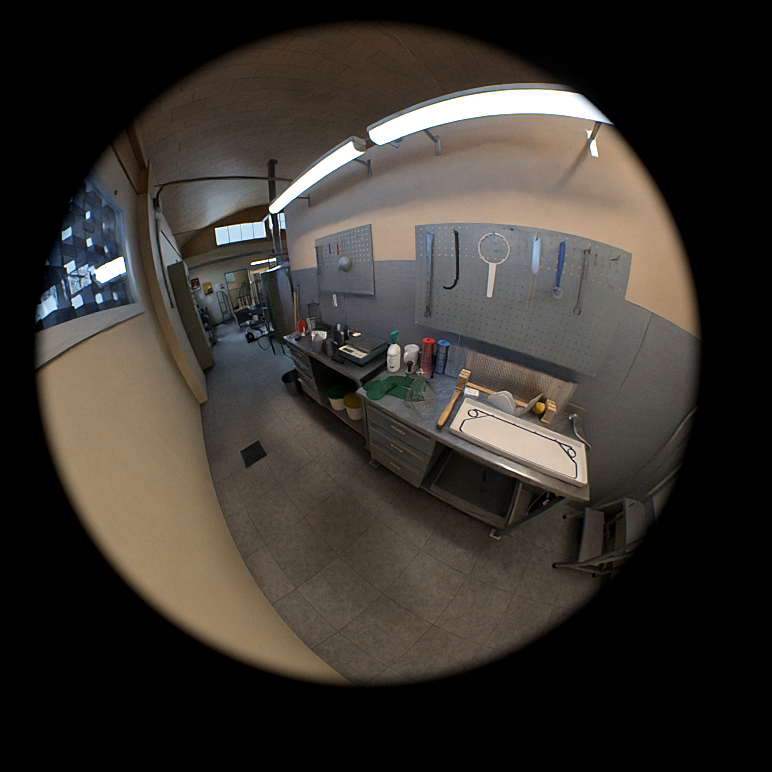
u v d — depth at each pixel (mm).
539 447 526
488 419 730
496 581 423
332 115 1672
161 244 1478
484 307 824
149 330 1109
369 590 547
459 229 734
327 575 634
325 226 1370
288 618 306
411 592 511
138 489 286
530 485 901
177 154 758
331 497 1181
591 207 253
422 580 575
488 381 887
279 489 1209
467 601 367
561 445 487
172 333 1635
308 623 301
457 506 895
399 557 744
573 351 546
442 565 643
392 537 881
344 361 1263
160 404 931
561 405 602
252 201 4997
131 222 623
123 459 290
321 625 301
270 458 1484
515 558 512
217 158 1536
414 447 895
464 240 746
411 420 800
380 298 1314
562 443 492
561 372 630
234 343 4283
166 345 1541
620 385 367
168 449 752
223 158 1654
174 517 398
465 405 834
